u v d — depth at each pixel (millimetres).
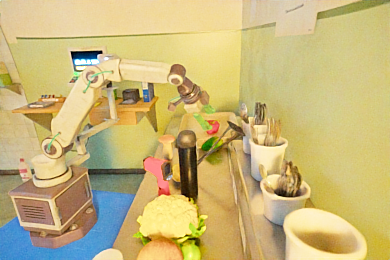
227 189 941
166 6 2152
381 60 438
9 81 2379
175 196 741
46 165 861
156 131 2521
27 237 964
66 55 2357
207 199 888
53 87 2477
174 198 726
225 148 1285
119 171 2766
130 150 2672
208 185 971
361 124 485
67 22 2253
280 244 566
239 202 737
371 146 458
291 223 467
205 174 1050
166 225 641
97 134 2629
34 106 2176
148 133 2587
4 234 992
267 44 1229
